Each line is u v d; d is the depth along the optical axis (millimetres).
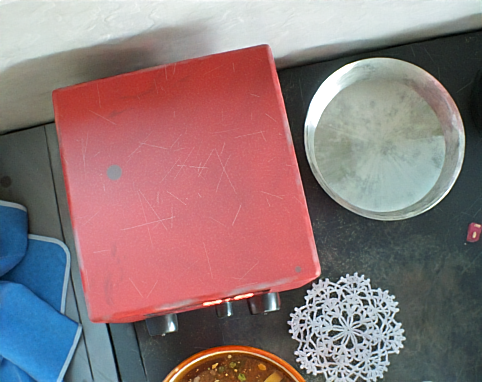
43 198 718
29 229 714
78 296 704
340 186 710
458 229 716
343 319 702
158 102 558
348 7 626
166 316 613
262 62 564
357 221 717
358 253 712
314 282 708
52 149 726
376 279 709
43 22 516
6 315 686
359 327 701
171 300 536
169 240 543
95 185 548
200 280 538
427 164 714
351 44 724
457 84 739
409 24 701
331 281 708
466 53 745
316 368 695
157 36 596
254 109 558
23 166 723
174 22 577
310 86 738
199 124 556
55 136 728
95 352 696
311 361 693
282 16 615
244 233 544
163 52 634
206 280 538
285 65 744
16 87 625
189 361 641
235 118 557
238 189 549
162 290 537
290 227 545
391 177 712
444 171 706
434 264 711
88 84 561
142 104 558
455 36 748
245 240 543
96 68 632
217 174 550
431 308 704
